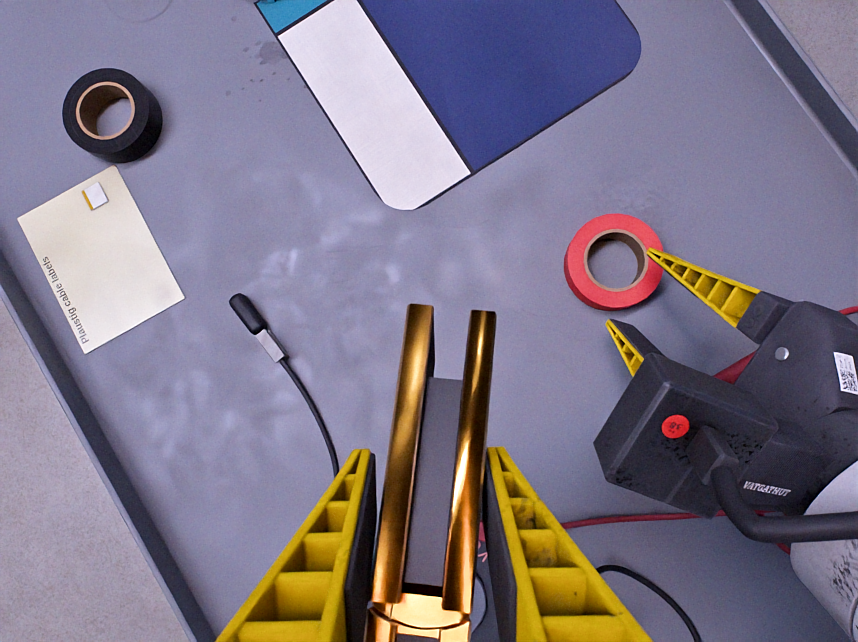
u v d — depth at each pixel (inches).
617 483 9.10
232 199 18.10
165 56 18.63
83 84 17.88
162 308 17.87
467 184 17.73
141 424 17.63
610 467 9.07
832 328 10.68
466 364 5.86
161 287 17.93
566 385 17.04
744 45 17.64
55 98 18.71
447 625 5.54
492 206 17.63
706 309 17.01
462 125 17.85
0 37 19.00
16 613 50.49
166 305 17.87
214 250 17.99
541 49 17.92
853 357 10.65
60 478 51.31
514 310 17.32
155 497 17.42
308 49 18.34
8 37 18.98
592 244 17.36
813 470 9.66
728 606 16.27
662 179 17.42
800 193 17.16
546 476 16.85
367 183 17.91
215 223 18.06
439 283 17.51
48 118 18.66
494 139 17.76
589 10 17.95
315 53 18.32
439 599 5.61
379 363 17.40
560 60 17.86
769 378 11.25
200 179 18.21
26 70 18.85
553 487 16.81
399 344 17.42
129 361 17.83
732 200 17.25
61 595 50.41
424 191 17.74
